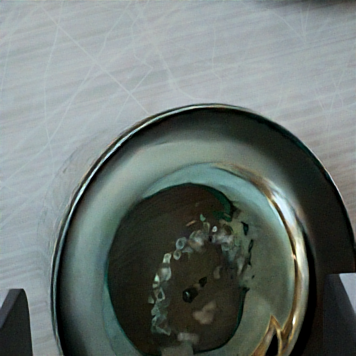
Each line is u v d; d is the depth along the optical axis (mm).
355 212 217
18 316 125
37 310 201
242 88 210
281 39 212
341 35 216
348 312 113
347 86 216
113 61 204
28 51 199
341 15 216
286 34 213
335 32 215
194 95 208
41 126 200
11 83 199
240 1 210
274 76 212
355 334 107
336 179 216
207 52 208
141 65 205
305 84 214
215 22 209
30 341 132
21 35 199
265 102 212
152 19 205
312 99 214
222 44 209
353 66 217
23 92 199
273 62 212
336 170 216
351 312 113
